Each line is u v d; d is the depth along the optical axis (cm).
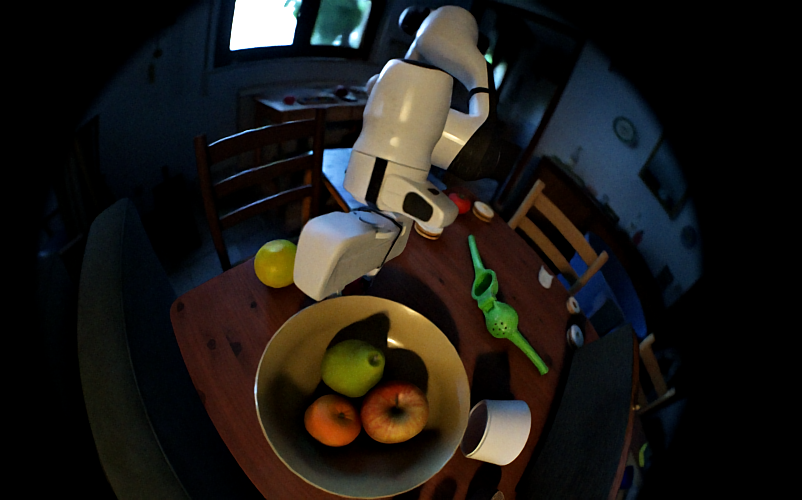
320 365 29.2
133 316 26.6
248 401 27.3
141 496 10.9
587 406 25.8
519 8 64.3
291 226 148.4
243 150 51.0
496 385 35.7
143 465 13.7
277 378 26.2
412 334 32.3
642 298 91.6
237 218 63.8
